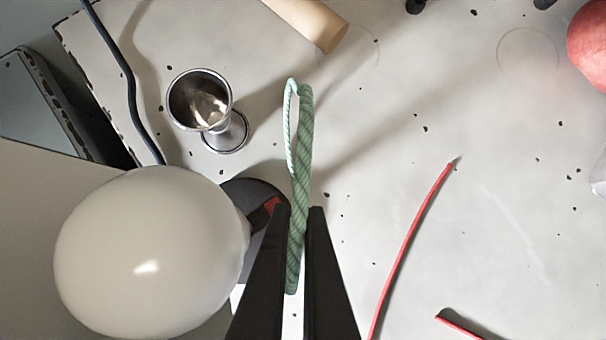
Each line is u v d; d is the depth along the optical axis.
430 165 0.339
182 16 0.355
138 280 0.092
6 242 0.111
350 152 0.339
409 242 0.327
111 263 0.090
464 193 0.335
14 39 0.345
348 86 0.348
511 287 0.324
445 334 0.316
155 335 0.102
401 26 0.359
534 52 0.358
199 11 0.356
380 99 0.347
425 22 0.360
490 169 0.339
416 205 0.333
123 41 0.350
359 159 0.338
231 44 0.352
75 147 0.335
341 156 0.338
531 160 0.342
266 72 0.349
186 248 0.097
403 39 0.357
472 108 0.348
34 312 0.117
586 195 0.338
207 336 0.163
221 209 0.115
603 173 0.326
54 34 0.366
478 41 0.359
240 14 0.357
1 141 0.095
